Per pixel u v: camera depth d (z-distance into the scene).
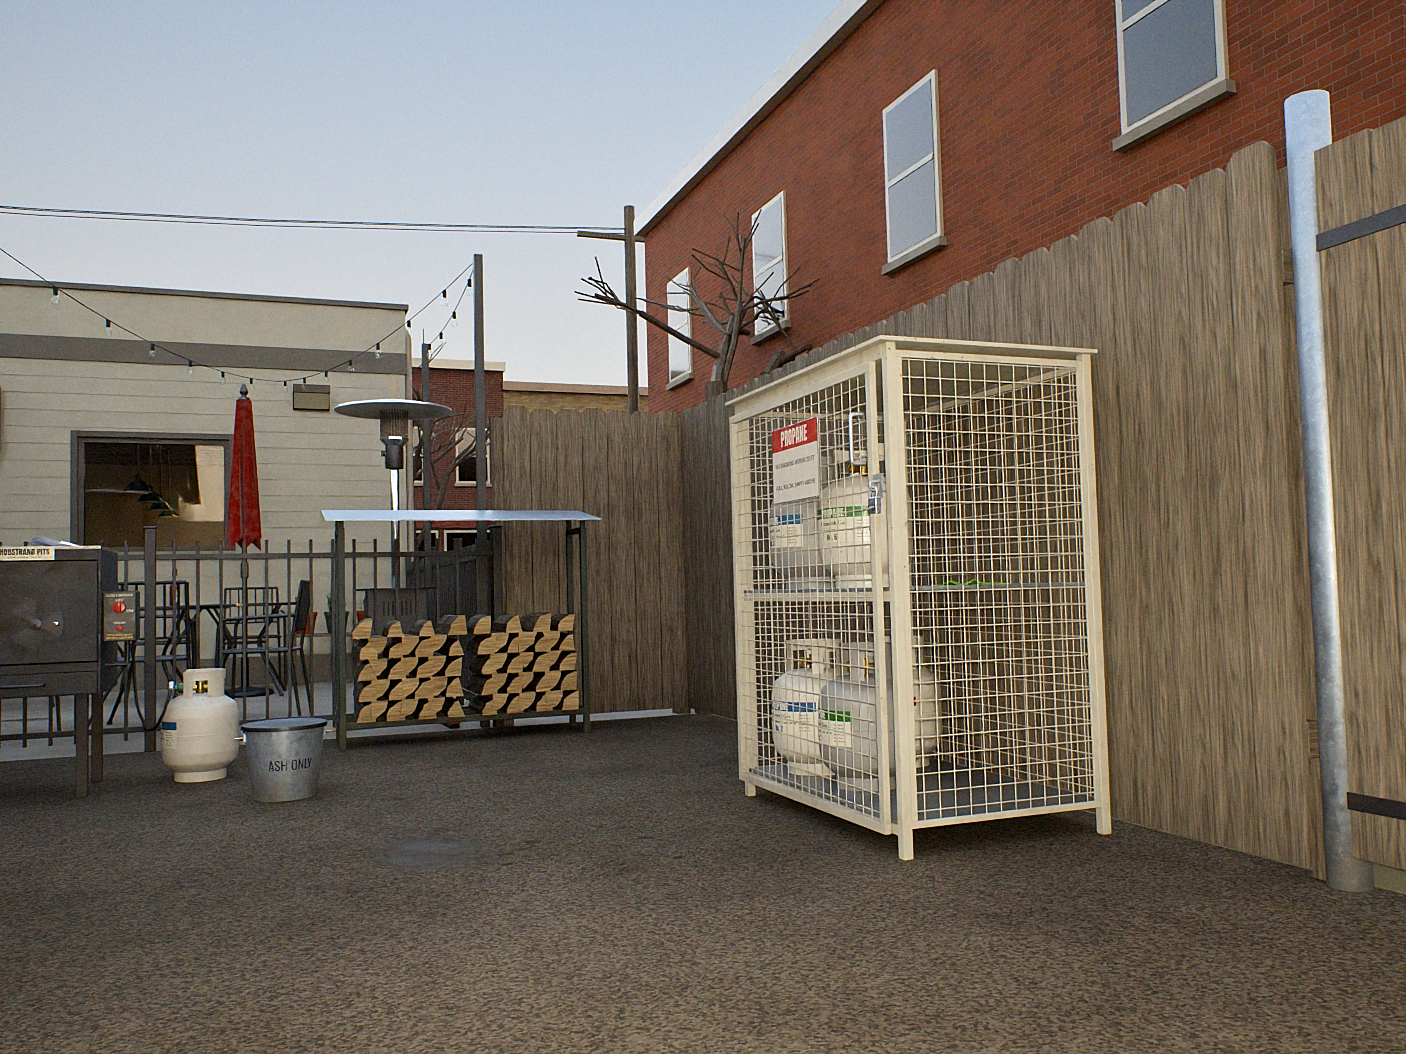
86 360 9.702
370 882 2.952
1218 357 2.950
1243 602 2.878
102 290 9.773
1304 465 2.738
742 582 4.075
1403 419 2.469
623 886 2.846
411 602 7.754
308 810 3.983
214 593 9.972
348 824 3.718
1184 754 3.068
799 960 2.248
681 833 3.448
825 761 3.437
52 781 4.794
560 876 2.963
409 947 2.396
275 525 10.183
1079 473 3.464
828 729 3.414
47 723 7.174
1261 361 2.822
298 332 10.351
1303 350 2.731
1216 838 2.965
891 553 3.092
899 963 2.215
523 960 2.292
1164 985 2.058
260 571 10.115
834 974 2.162
